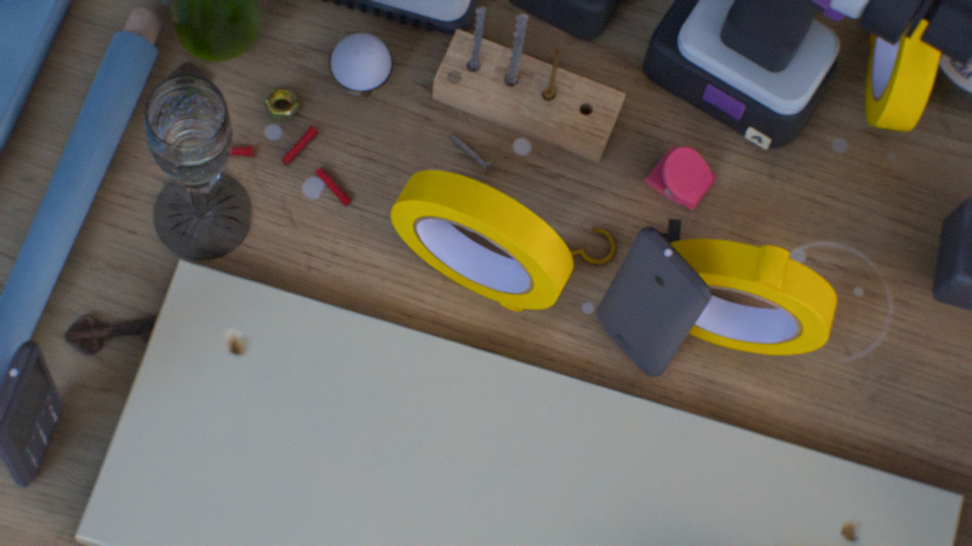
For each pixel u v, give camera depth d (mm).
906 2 1133
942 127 1353
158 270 1280
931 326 1303
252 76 1331
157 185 1300
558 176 1322
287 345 1250
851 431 1275
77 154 1275
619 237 1310
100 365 1256
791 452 1249
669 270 1175
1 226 1284
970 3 1135
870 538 1233
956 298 1273
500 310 1287
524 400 1248
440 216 1206
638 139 1335
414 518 1218
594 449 1241
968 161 1345
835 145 1343
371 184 1311
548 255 1200
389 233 1300
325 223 1299
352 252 1294
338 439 1232
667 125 1340
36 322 1253
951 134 1351
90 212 1291
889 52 1346
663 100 1346
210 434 1227
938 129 1352
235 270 1284
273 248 1291
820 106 1352
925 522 1239
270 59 1337
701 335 1283
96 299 1271
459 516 1220
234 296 1259
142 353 1261
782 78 1286
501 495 1227
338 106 1328
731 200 1324
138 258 1282
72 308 1268
